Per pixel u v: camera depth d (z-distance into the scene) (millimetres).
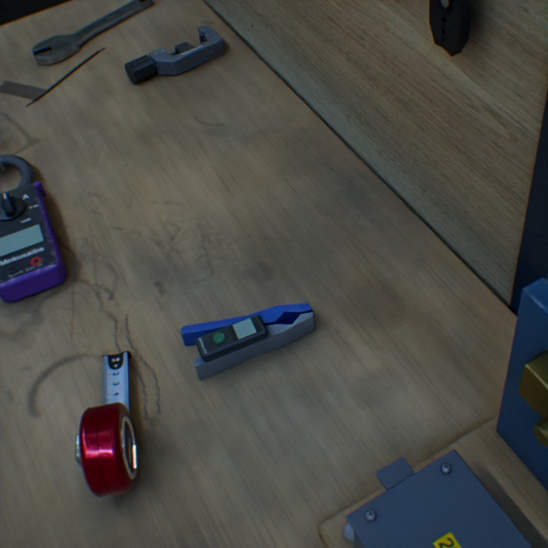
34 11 1283
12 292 773
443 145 803
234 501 624
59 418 690
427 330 718
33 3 1274
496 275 820
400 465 562
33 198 844
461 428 648
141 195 876
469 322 719
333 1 885
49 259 781
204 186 877
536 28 600
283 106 962
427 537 525
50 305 780
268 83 997
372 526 533
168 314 758
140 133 952
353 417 664
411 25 759
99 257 818
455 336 710
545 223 681
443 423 653
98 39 1104
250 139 925
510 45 637
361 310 740
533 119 652
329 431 658
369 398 675
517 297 778
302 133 924
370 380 687
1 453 672
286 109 957
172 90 1005
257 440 658
